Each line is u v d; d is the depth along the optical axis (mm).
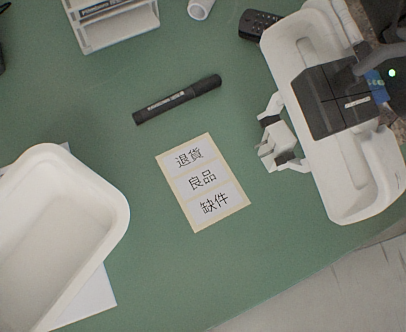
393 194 265
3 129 432
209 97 447
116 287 354
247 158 412
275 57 319
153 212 387
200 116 436
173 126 430
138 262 365
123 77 462
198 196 393
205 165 408
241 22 470
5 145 422
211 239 374
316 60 290
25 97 452
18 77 466
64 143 422
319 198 392
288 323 397
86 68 469
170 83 457
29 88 458
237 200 390
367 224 379
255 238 374
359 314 398
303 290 412
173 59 473
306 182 400
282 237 374
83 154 416
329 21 278
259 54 477
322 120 198
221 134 425
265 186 398
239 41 486
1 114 441
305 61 299
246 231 378
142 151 417
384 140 274
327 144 301
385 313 397
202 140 421
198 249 370
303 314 401
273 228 379
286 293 411
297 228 378
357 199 290
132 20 427
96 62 473
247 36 469
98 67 470
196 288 354
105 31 420
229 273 360
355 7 519
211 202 390
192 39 488
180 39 488
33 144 422
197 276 359
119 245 372
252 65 468
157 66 469
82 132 428
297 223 380
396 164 277
